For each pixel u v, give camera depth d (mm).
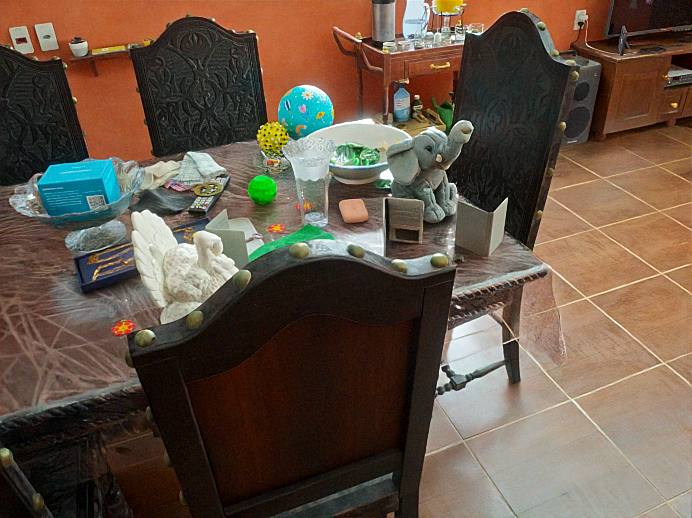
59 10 2528
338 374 847
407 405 958
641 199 3036
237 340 700
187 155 1659
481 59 1633
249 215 1470
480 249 1273
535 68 1451
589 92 3438
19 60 1756
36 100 1819
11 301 1198
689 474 1650
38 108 1831
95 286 1220
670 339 2131
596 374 2000
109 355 1051
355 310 748
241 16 2835
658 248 2642
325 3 2954
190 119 2033
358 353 834
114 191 1360
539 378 1996
